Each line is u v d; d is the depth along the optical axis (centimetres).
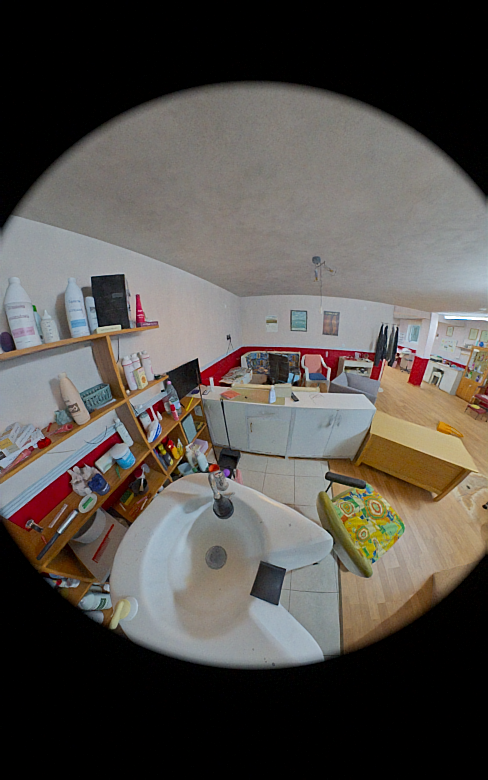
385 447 103.7
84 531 29.9
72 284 30.6
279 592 17.1
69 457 39.5
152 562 20.0
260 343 362.1
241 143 17.8
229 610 13.9
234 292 270.7
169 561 24.2
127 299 59.2
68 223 23.6
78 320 35.9
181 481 47.1
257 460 154.9
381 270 102.9
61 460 35.5
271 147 19.2
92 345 54.5
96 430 58.2
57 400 38.1
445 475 58.6
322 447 137.4
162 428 97.6
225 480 45.1
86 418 39.9
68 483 35.5
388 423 115.4
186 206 43.5
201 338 183.7
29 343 19.3
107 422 66.3
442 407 184.1
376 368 313.8
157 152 15.4
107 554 26.1
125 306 57.3
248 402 136.0
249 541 35.0
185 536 34.4
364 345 303.0
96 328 43.7
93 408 49.4
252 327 351.3
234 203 46.5
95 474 45.8
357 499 62.4
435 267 61.0
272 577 20.8
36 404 28.4
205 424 153.2
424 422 162.2
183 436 115.0
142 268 80.1
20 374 22.3
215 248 92.3
